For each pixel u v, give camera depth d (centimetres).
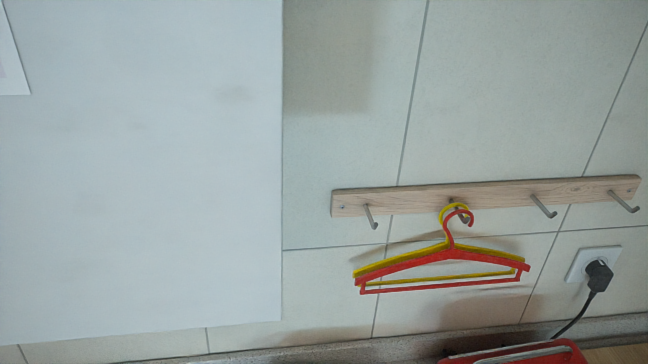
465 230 84.4
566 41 66.4
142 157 28.0
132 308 34.9
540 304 99.7
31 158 27.1
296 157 70.8
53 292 32.9
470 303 96.2
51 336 35.3
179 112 26.8
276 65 26.0
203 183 29.6
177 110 26.7
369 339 97.5
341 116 68.0
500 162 76.8
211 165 29.0
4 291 32.2
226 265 33.8
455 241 85.6
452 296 94.2
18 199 28.4
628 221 89.1
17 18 22.9
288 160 70.9
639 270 98.0
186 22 24.1
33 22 23.1
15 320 33.9
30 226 29.6
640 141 78.5
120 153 27.7
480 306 97.2
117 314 35.0
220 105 26.9
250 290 35.5
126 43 24.2
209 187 29.9
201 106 26.8
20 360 86.8
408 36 62.7
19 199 28.4
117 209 29.8
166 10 23.6
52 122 26.0
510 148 75.5
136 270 32.9
